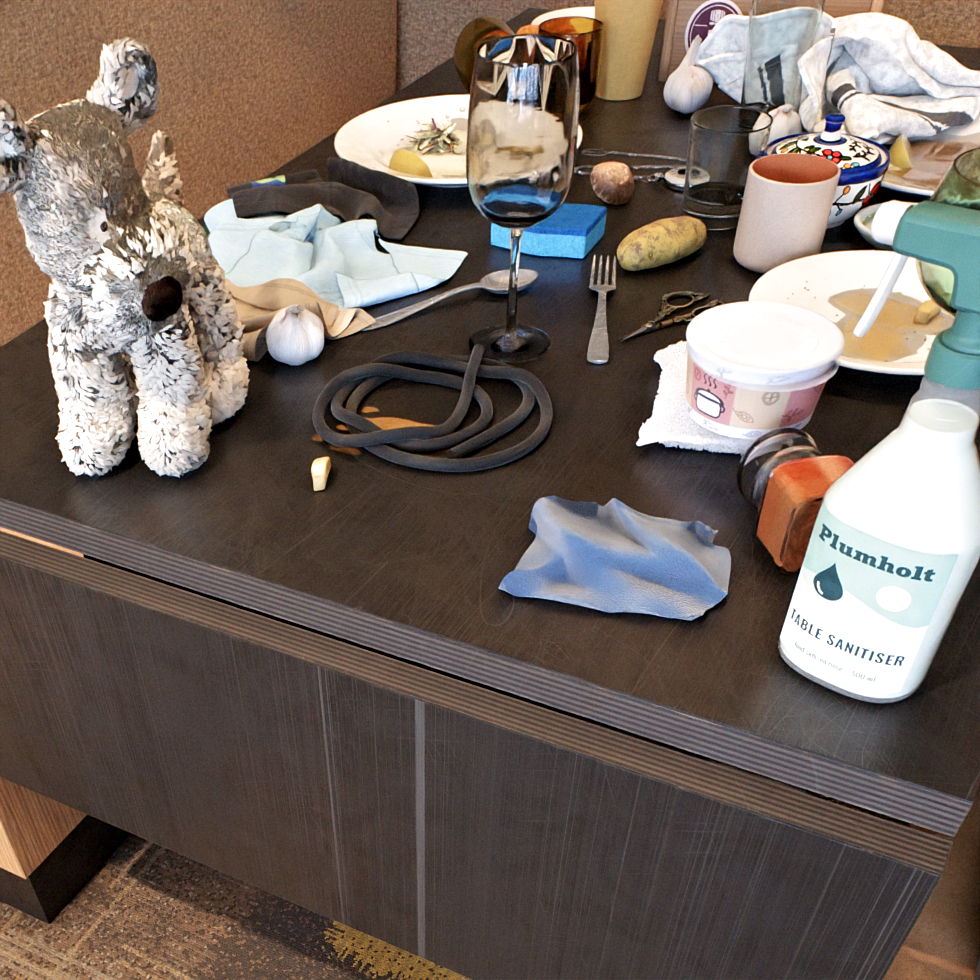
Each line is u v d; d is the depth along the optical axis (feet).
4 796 4.338
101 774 3.331
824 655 2.156
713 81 4.582
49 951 4.894
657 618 2.374
